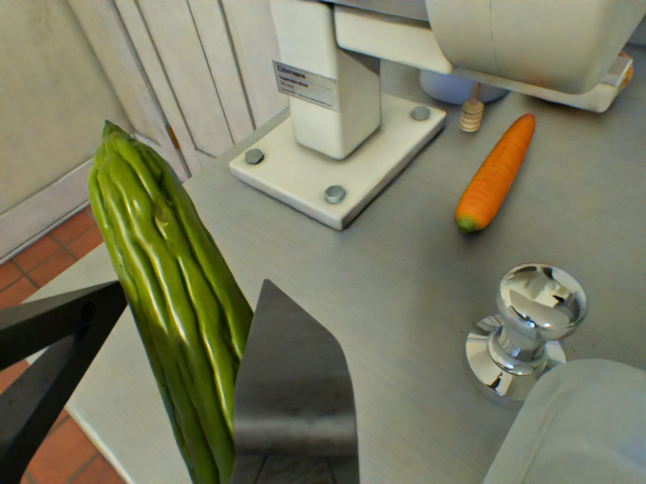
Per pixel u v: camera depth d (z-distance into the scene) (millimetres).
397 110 448
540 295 211
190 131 1572
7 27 1401
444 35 226
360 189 377
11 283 1604
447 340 296
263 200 408
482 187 344
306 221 384
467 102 429
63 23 1517
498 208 347
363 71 363
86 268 377
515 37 199
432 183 398
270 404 68
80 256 1655
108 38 1483
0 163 1548
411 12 249
